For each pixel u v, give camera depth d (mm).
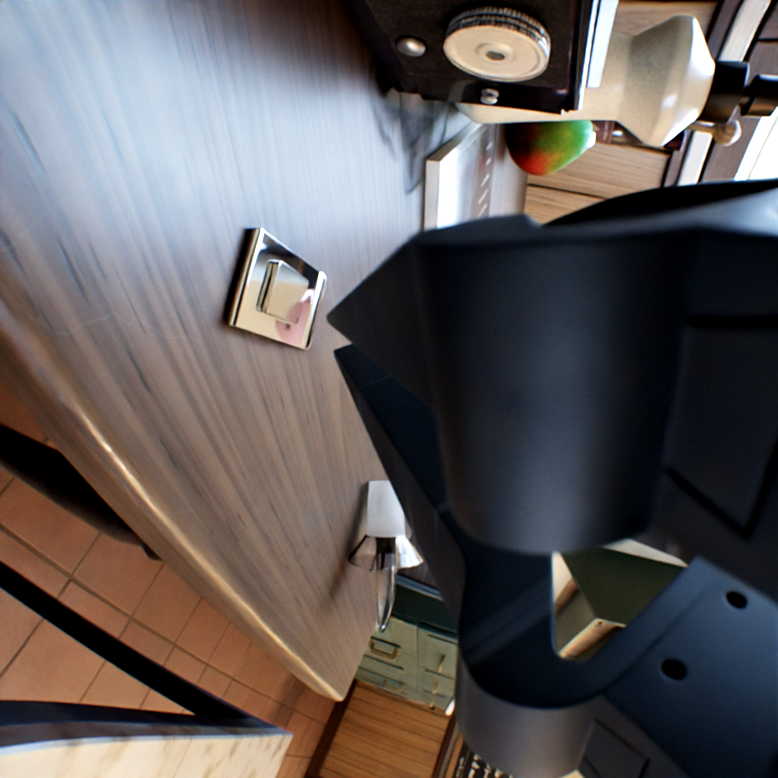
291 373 162
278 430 162
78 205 71
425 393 53
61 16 59
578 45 118
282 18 105
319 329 174
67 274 73
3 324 67
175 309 102
